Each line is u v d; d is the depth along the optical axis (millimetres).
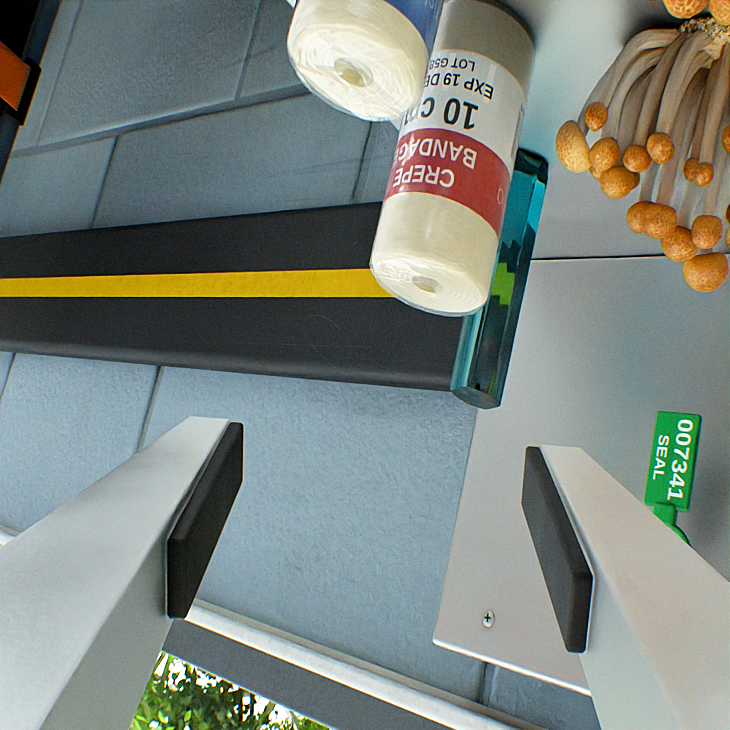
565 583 86
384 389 687
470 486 556
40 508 949
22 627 63
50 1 1045
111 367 944
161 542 81
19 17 1010
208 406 820
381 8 281
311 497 702
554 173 481
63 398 988
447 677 577
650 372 503
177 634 899
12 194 1240
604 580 78
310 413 731
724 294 489
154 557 79
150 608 78
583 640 83
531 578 511
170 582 84
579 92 413
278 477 733
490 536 536
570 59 394
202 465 98
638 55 356
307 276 745
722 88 340
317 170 821
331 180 804
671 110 333
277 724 8395
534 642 498
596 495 97
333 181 801
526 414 546
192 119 991
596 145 343
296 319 739
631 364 512
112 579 71
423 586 610
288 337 738
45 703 55
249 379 794
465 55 368
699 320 493
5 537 939
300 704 772
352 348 687
